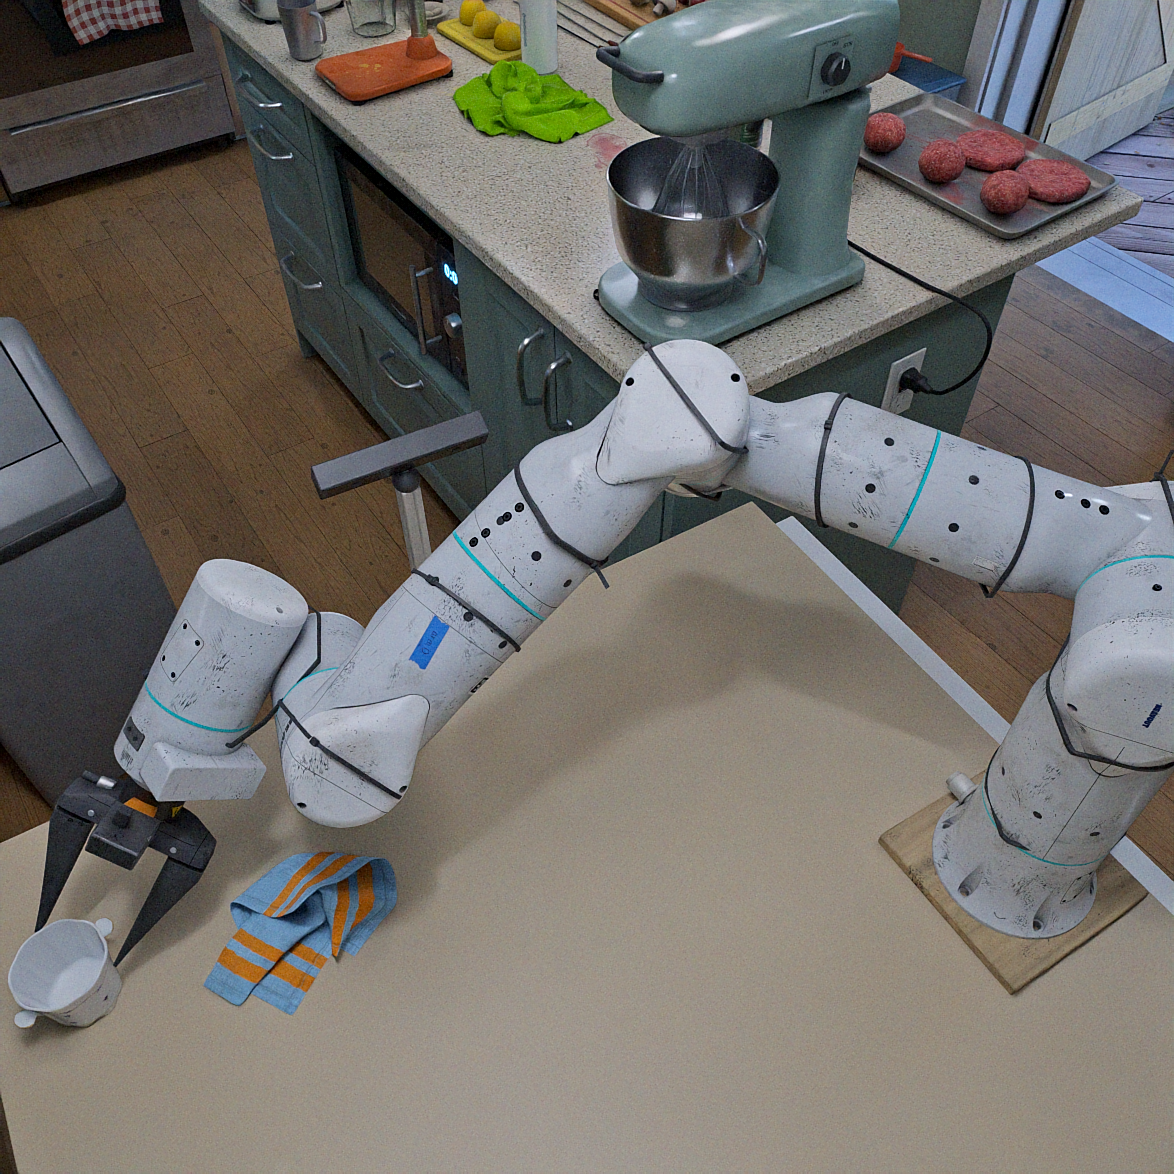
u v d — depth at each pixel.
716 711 1.208
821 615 1.302
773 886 1.066
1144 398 2.729
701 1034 0.970
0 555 1.540
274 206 2.469
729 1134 0.914
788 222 1.412
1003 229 1.521
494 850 1.095
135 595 1.759
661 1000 0.991
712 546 1.382
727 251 1.265
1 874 1.081
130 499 2.504
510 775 1.154
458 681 0.822
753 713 1.206
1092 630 0.765
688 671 1.247
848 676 1.240
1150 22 3.271
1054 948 1.006
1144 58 3.387
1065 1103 0.929
